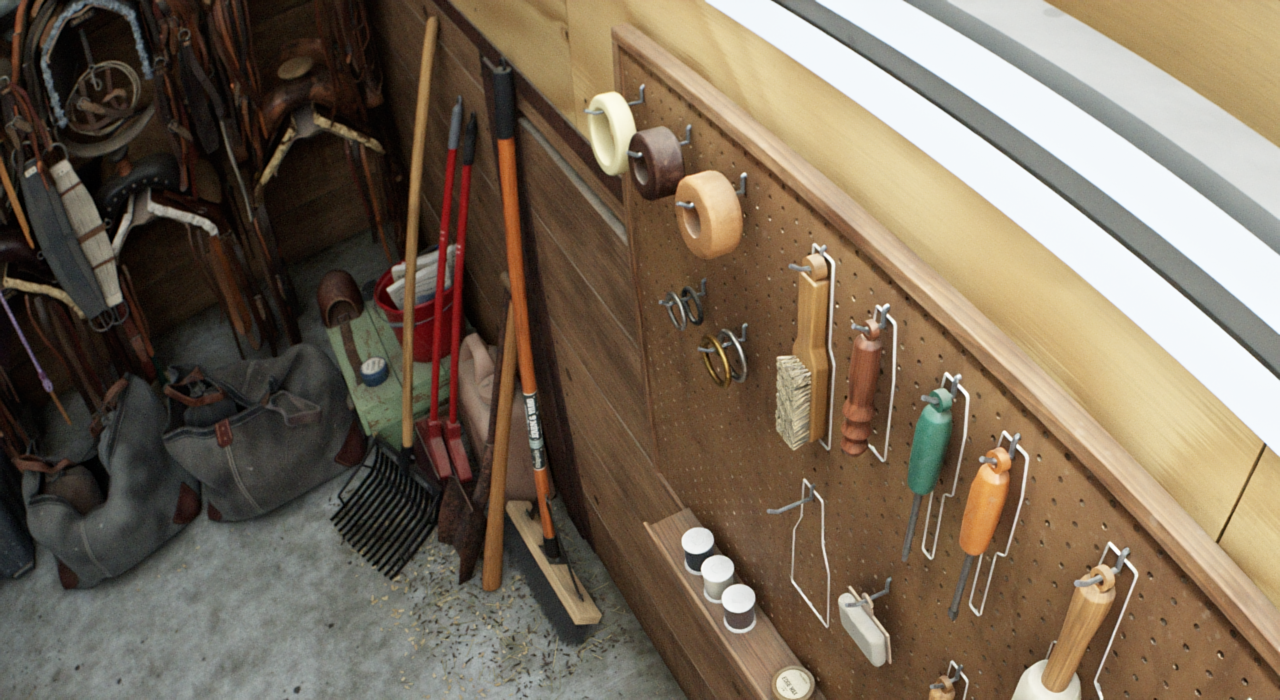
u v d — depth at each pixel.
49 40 1.604
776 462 1.248
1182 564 0.693
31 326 2.672
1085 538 0.787
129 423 2.411
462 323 2.763
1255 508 0.660
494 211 2.097
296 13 2.565
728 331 1.130
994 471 0.810
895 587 1.127
